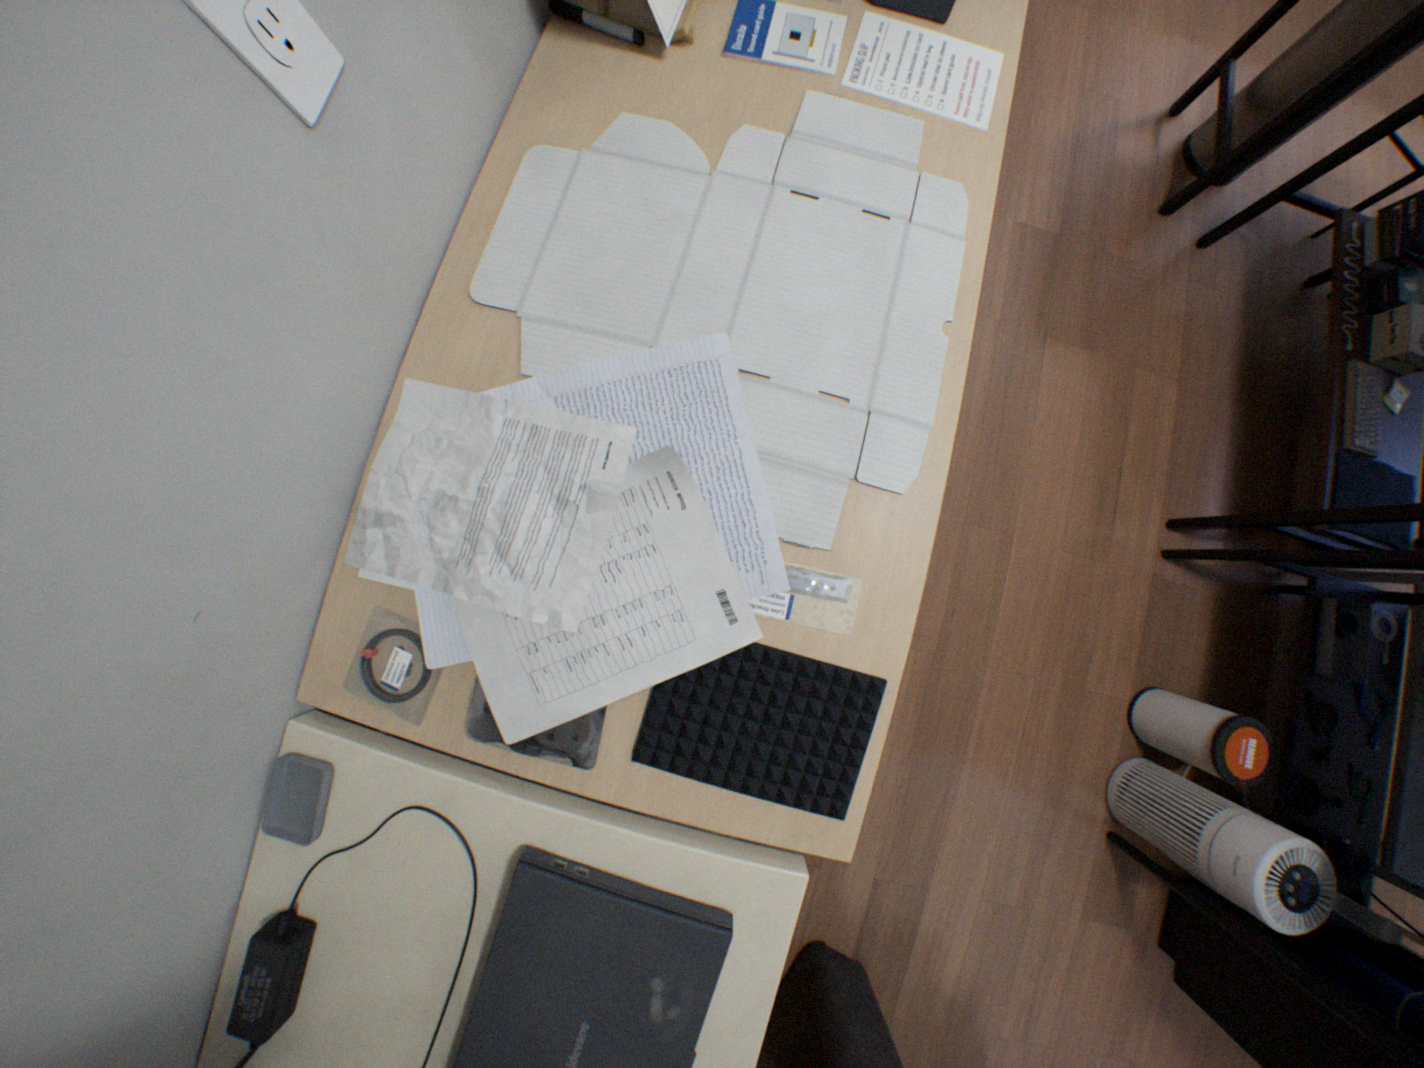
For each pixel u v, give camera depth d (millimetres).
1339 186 1276
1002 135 404
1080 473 1158
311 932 317
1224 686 1114
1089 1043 1020
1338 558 763
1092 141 1261
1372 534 901
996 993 1028
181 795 269
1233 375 1199
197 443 237
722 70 403
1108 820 1075
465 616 334
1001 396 1172
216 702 282
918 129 398
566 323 372
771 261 381
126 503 211
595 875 324
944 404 376
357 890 328
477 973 324
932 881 1053
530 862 315
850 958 1016
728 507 360
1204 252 1235
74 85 156
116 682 223
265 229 240
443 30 309
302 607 336
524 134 392
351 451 348
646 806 340
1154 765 1045
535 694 326
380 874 329
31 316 163
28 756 192
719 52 405
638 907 308
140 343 200
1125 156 1260
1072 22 1305
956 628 1113
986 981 1031
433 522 346
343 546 353
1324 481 919
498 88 382
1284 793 849
